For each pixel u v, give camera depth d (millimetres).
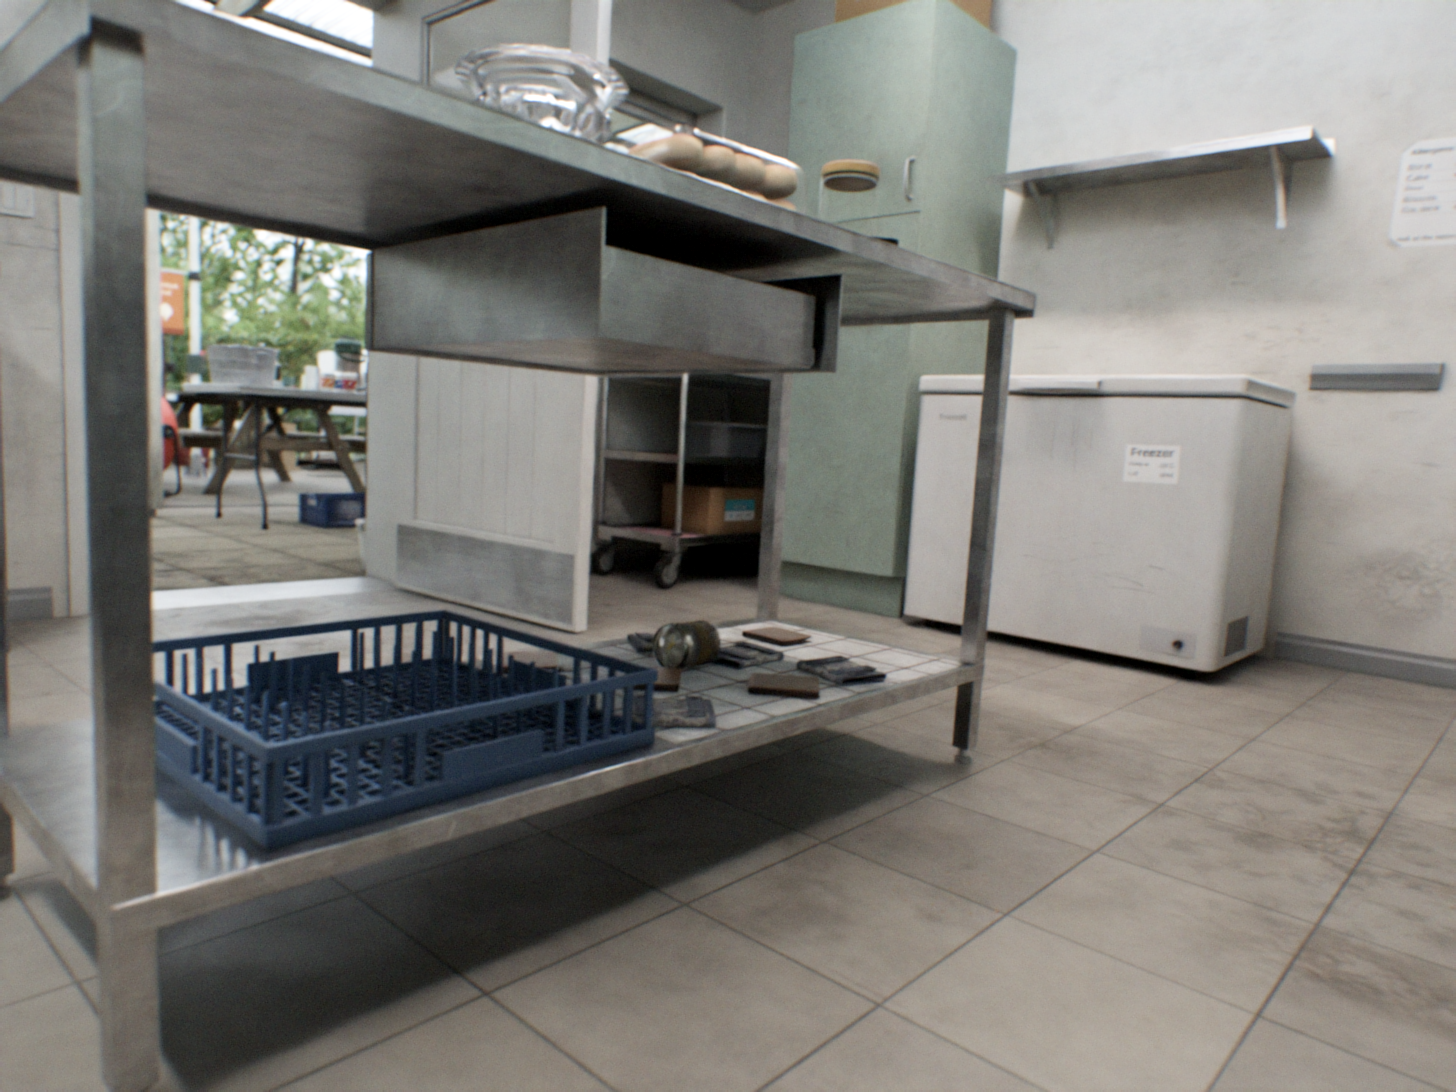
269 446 7199
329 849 903
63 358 2623
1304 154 2909
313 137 930
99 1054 893
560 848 1388
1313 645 3008
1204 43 3143
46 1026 929
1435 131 2747
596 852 1382
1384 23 2815
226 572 3602
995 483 1801
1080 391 2831
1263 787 1828
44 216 2563
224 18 726
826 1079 916
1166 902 1326
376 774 1064
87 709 1898
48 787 1004
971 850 1462
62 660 2247
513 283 1206
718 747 1300
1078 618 2872
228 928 1123
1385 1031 1047
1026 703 2350
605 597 3522
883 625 3277
